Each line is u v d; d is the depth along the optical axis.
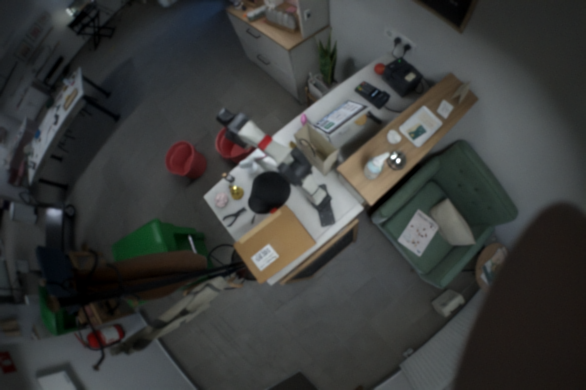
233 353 1.940
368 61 1.462
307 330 1.892
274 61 1.793
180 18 2.761
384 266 1.889
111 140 2.531
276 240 0.974
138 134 2.458
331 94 1.195
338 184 1.119
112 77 2.781
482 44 0.650
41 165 1.896
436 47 0.900
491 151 1.062
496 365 0.105
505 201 1.091
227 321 1.993
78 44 3.166
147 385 1.433
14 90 2.037
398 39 1.043
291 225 0.975
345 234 1.218
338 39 1.515
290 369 1.850
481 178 1.159
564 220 0.115
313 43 1.517
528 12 0.287
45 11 1.324
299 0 1.083
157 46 2.708
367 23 1.151
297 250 0.956
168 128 2.395
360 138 1.138
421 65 1.092
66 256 1.749
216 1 2.711
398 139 0.881
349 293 1.895
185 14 2.763
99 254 2.238
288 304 1.949
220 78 2.400
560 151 0.573
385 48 1.220
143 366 1.575
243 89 2.329
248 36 1.758
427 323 1.752
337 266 1.944
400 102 1.138
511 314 0.114
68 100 1.867
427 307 1.776
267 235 0.982
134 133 2.473
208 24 2.617
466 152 1.173
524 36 0.408
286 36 1.443
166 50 2.650
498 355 0.107
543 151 0.690
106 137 2.563
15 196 2.349
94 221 2.388
